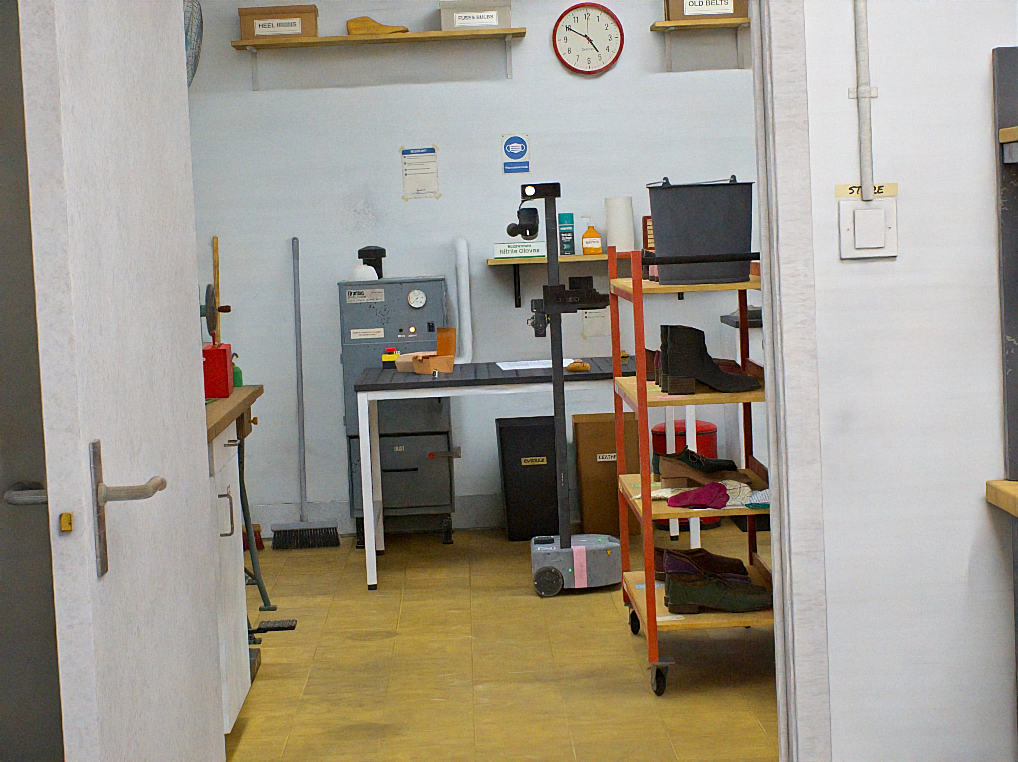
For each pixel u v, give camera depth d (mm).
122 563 2601
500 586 7877
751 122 9244
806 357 3300
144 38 2910
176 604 2959
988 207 3306
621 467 6817
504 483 8919
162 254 2976
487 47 9196
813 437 3309
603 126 9230
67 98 2410
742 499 6009
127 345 2696
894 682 3352
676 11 8980
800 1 3264
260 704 6110
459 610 7434
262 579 7603
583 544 7695
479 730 5680
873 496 3331
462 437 9305
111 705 2497
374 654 6745
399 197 9229
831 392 3319
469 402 9295
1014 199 3262
